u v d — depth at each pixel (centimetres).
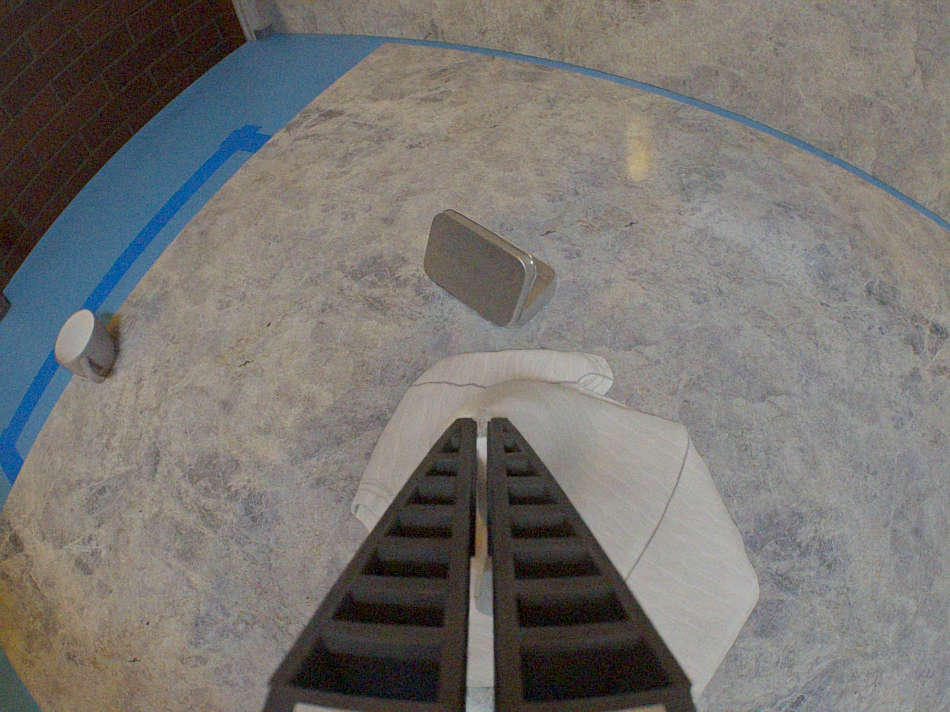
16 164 66.5
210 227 51.4
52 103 68.5
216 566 33.1
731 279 41.7
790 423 34.5
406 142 54.6
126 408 40.7
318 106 61.3
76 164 81.7
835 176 47.9
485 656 27.9
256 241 49.2
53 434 40.0
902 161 43.1
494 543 8.8
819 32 38.2
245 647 29.8
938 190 41.7
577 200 47.7
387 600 7.6
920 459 30.8
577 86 58.1
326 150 55.7
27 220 74.7
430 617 7.7
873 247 42.3
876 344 36.8
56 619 30.0
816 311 39.2
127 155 64.3
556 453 21.1
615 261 43.6
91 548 33.8
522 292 36.8
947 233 42.7
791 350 37.6
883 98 38.9
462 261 39.1
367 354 41.2
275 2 71.7
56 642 28.7
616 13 51.4
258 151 57.6
